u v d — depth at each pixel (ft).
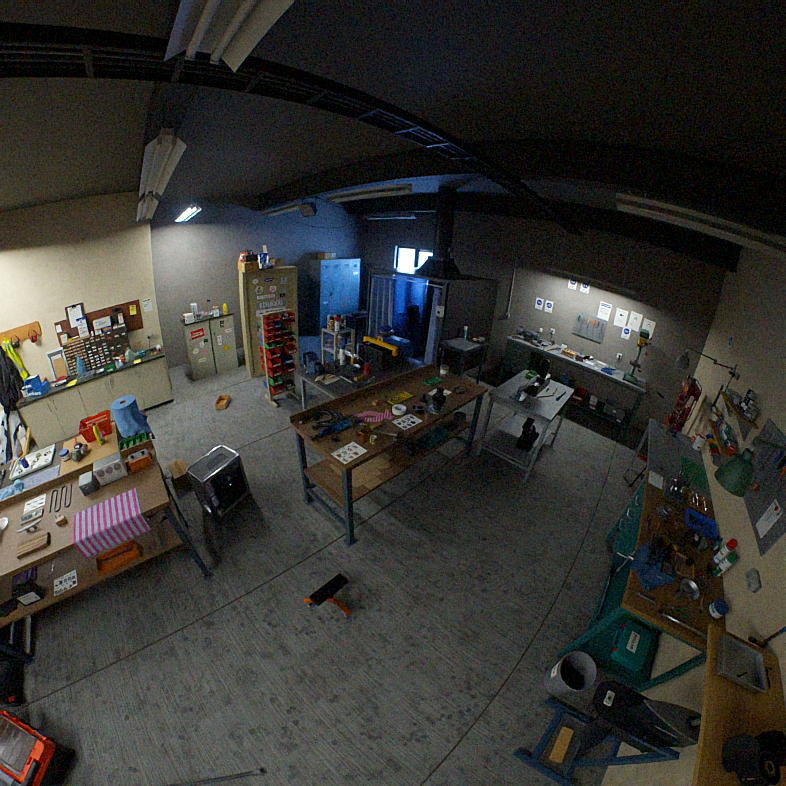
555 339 17.021
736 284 7.189
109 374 10.183
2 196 3.657
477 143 6.915
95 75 1.120
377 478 8.391
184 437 11.130
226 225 16.111
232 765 2.534
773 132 1.481
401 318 21.142
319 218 20.954
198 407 13.307
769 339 4.388
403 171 9.190
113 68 1.163
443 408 8.941
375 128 6.556
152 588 5.358
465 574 7.245
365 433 7.222
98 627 3.882
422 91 4.282
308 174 12.071
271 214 16.468
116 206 8.566
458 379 10.949
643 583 3.735
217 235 15.991
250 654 4.699
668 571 3.477
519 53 2.534
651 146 3.865
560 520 8.906
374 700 4.232
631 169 4.647
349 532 7.683
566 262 14.860
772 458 3.288
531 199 8.509
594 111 3.520
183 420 12.195
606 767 2.432
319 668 4.740
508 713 3.891
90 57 0.874
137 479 5.101
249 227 17.371
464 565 7.508
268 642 5.060
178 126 3.173
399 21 2.182
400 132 4.293
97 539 3.664
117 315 10.775
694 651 2.900
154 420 11.870
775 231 2.809
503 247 17.247
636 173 4.609
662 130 3.115
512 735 3.451
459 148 4.945
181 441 10.869
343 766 2.941
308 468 8.488
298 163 9.988
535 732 3.429
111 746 1.955
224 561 6.720
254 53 2.622
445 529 8.648
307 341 22.602
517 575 7.152
